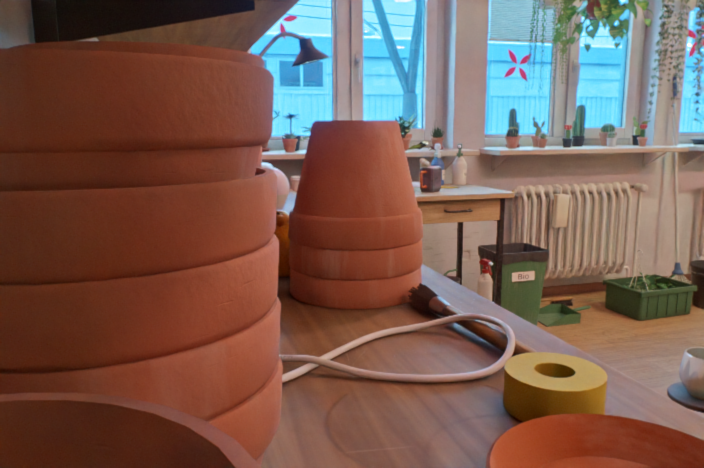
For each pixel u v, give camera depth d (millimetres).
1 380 157
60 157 153
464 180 3153
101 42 305
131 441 95
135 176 162
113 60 149
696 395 1990
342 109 3415
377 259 615
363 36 3363
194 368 173
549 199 3669
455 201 2751
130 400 98
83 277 156
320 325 572
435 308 589
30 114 146
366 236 608
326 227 612
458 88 3448
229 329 183
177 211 164
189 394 174
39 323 155
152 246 162
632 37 3859
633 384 440
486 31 3438
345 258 612
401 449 353
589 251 3813
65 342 157
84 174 157
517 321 582
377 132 620
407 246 635
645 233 4001
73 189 157
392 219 616
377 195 614
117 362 163
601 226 3679
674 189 3867
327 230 612
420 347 515
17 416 98
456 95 3451
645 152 3886
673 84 3824
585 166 3780
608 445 337
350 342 510
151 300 163
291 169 3249
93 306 157
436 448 354
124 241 158
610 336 3117
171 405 171
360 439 364
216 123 171
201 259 172
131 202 156
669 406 405
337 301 621
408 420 387
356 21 3336
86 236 154
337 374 460
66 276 155
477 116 3511
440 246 3583
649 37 3876
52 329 155
